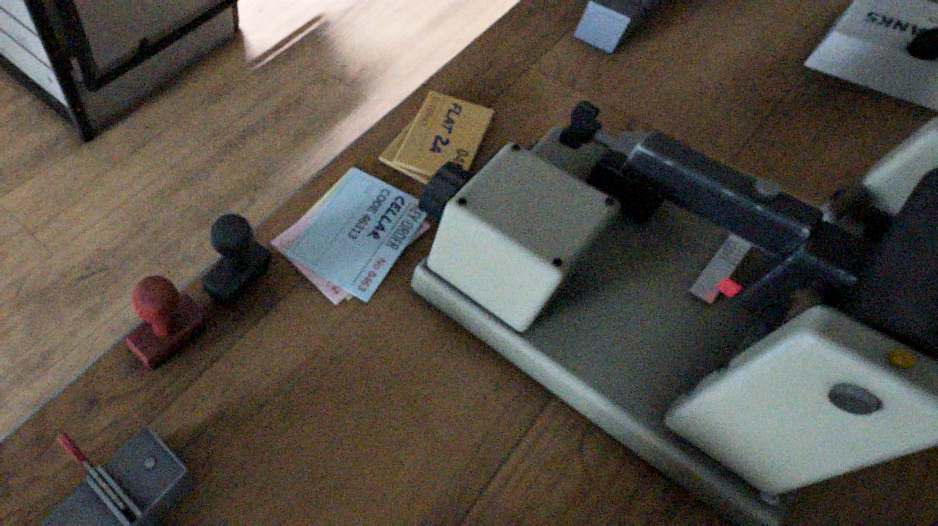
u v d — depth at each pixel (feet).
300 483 1.287
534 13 2.127
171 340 1.381
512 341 1.367
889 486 1.299
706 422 1.159
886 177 1.206
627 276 1.445
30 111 6.011
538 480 1.292
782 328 0.995
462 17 6.779
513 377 1.413
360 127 5.894
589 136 1.492
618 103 1.890
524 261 1.197
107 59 5.362
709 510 1.266
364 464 1.308
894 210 1.231
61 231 5.238
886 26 1.876
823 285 1.178
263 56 6.452
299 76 6.285
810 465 1.061
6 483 1.293
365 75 6.289
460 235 1.282
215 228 1.356
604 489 1.284
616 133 1.823
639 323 1.379
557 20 2.106
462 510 1.260
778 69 1.958
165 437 1.340
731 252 1.465
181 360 1.437
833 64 1.920
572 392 1.326
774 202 1.199
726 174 1.237
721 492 1.205
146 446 1.220
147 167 5.626
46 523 1.147
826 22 2.070
